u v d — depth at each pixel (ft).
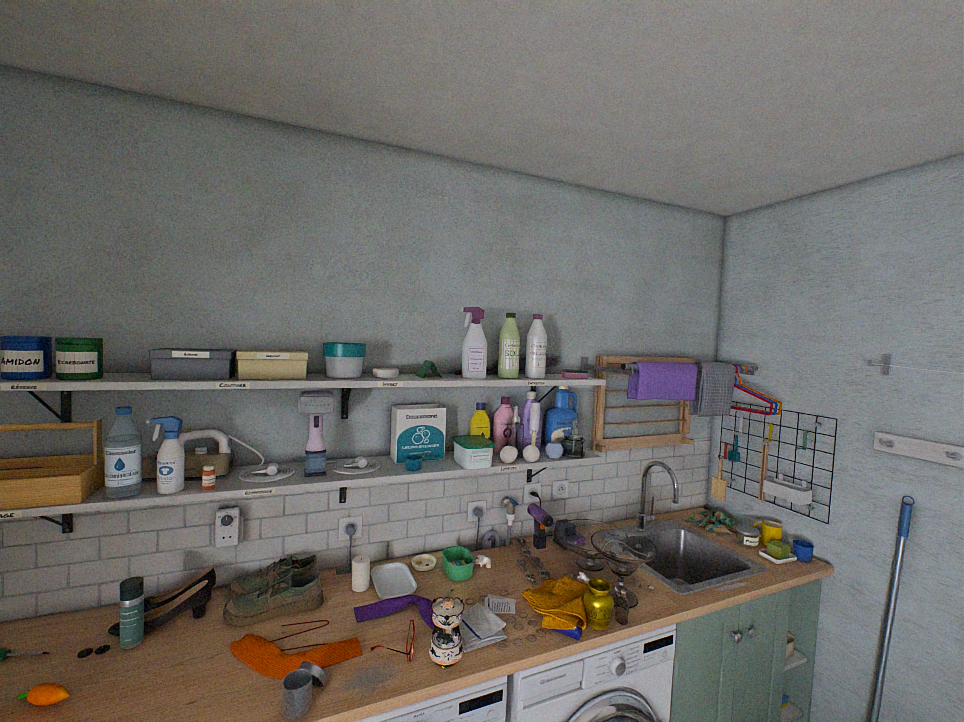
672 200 6.772
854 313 5.704
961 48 3.141
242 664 3.672
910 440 5.108
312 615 4.344
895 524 5.265
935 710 4.891
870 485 5.507
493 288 5.838
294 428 4.959
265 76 3.860
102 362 3.820
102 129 4.120
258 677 3.542
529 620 4.387
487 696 3.792
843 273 5.830
